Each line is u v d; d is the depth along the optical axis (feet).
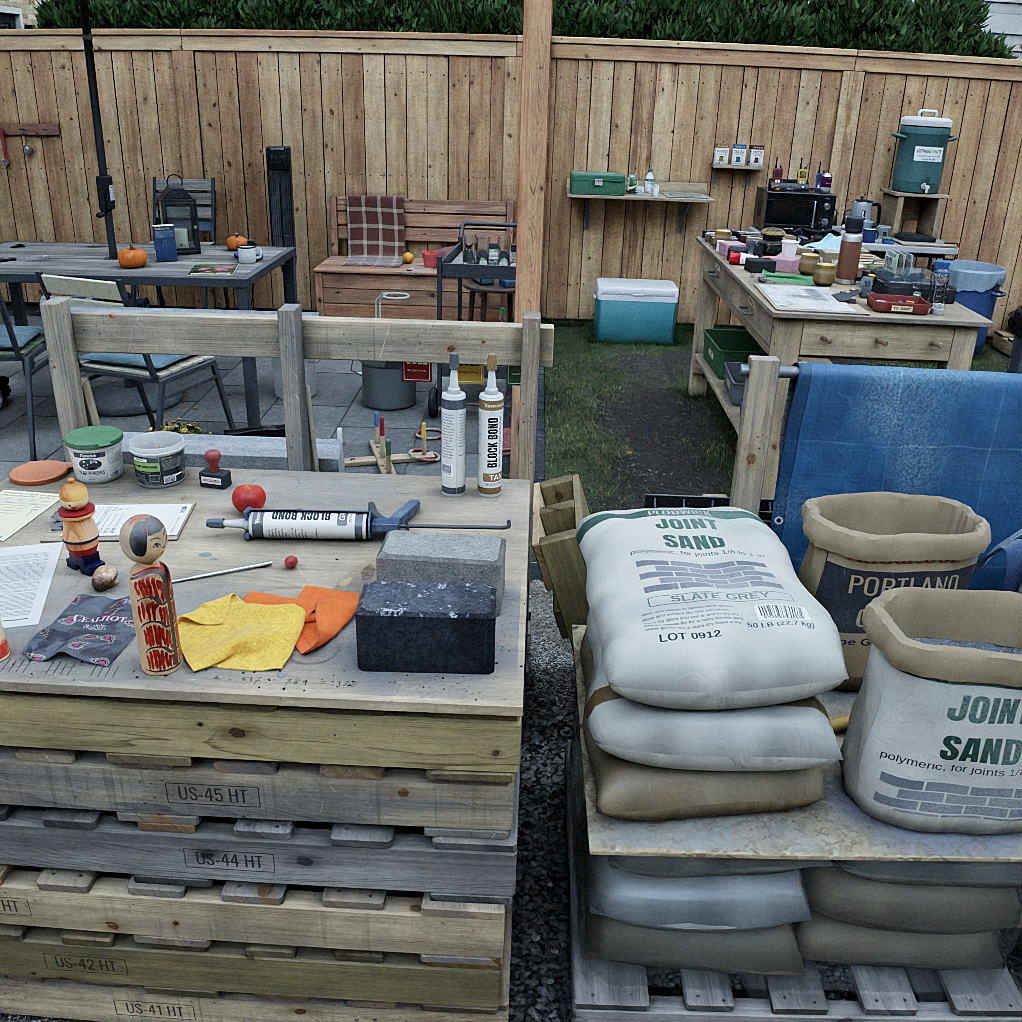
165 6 21.791
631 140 20.222
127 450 7.493
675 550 5.570
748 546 5.699
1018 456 6.849
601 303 20.152
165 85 20.007
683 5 22.677
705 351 16.248
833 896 5.230
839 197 20.503
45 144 20.558
